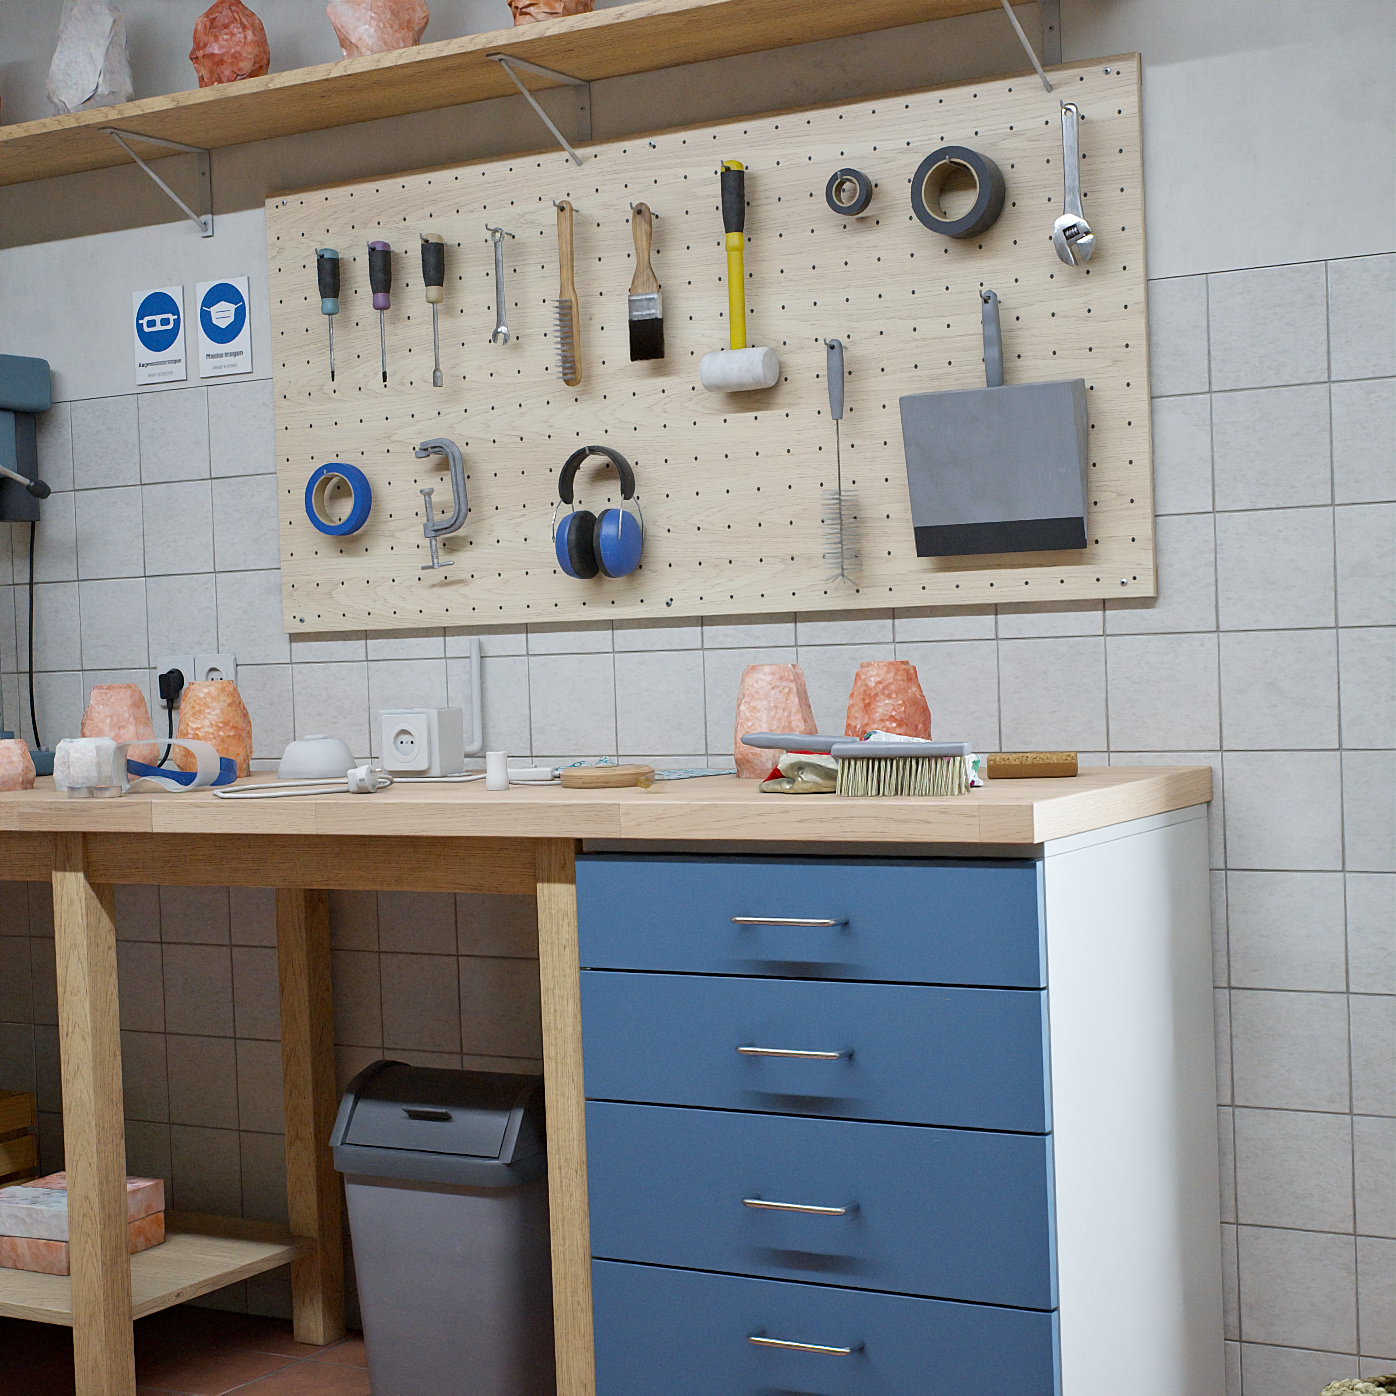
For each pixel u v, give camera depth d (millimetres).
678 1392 2846
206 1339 3820
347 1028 3819
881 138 3256
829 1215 2689
